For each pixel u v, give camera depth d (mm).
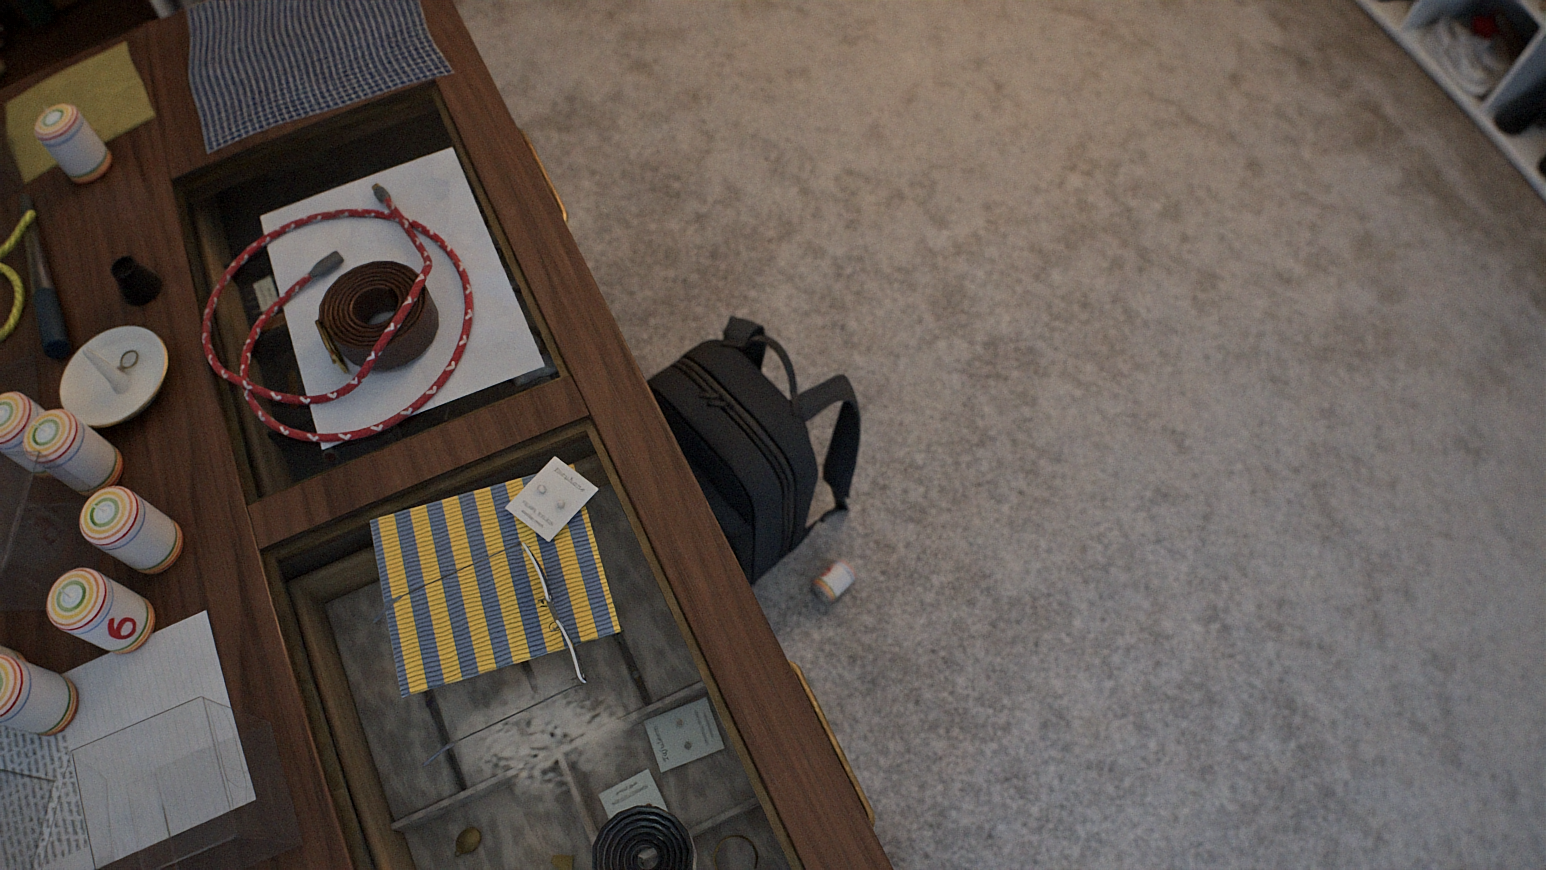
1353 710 1583
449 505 733
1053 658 1617
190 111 910
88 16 2156
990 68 2186
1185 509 1733
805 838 642
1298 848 1490
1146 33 2261
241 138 893
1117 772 1541
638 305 1895
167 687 675
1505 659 1621
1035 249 1967
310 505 735
